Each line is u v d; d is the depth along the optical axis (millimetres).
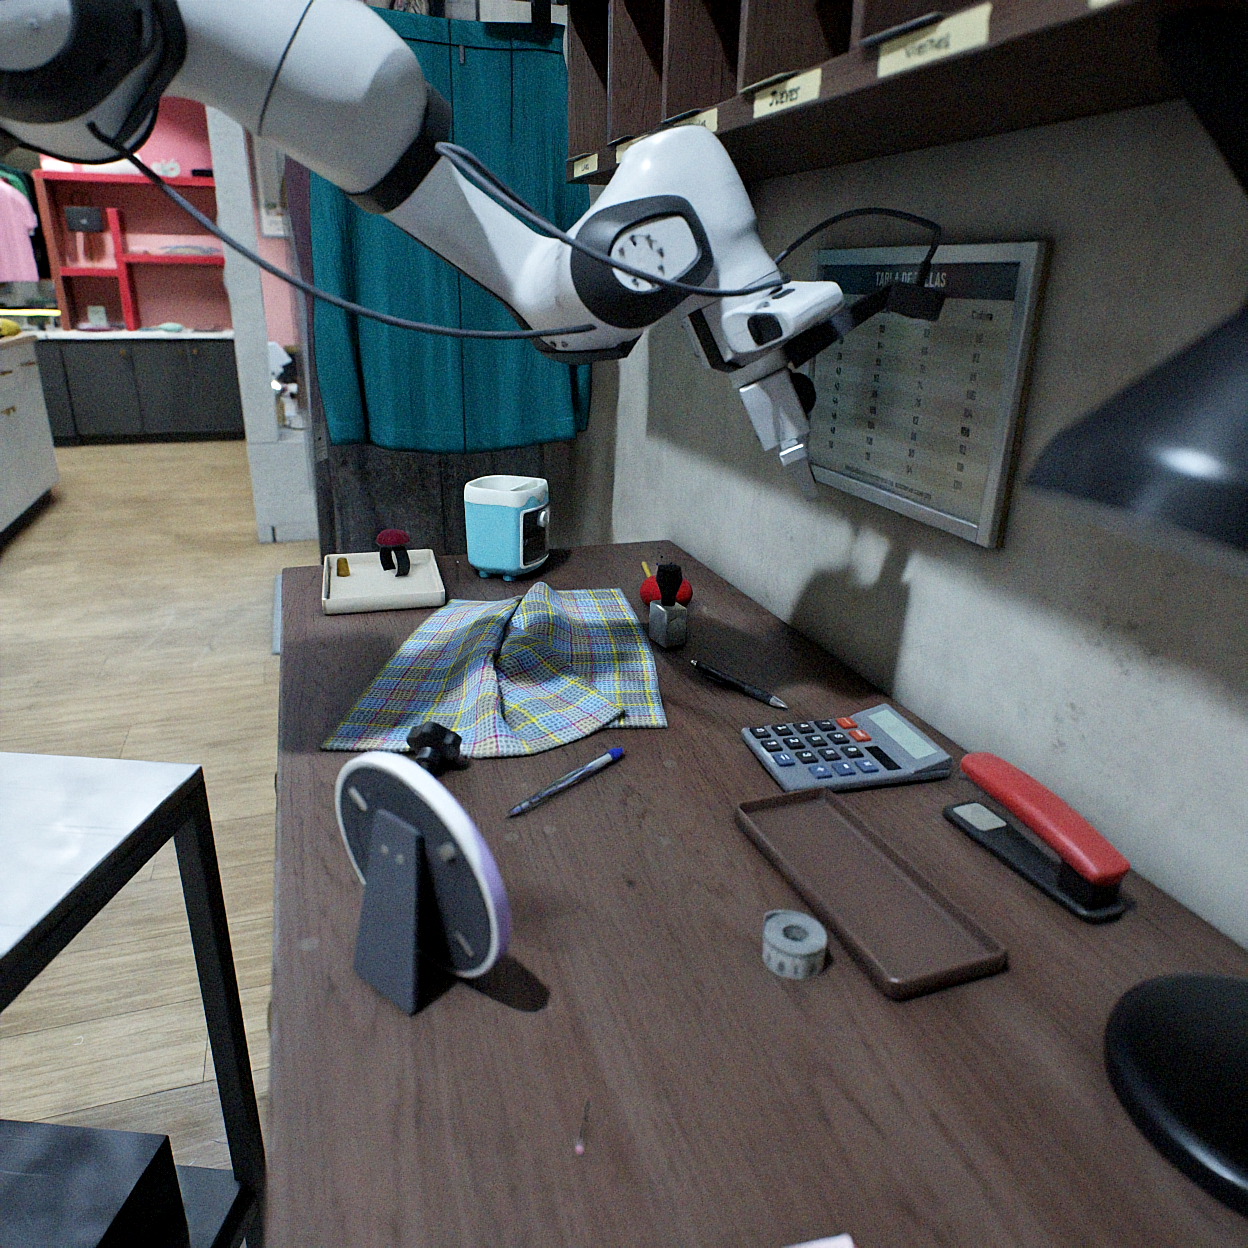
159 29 560
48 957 664
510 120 1380
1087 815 720
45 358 6075
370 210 685
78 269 6102
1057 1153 453
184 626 3199
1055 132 685
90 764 856
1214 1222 421
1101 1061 507
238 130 3637
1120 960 584
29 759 863
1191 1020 510
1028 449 742
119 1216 875
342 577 1277
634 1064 499
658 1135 458
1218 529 268
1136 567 654
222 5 562
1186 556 386
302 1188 428
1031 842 691
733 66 877
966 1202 428
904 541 910
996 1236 413
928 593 882
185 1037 1487
